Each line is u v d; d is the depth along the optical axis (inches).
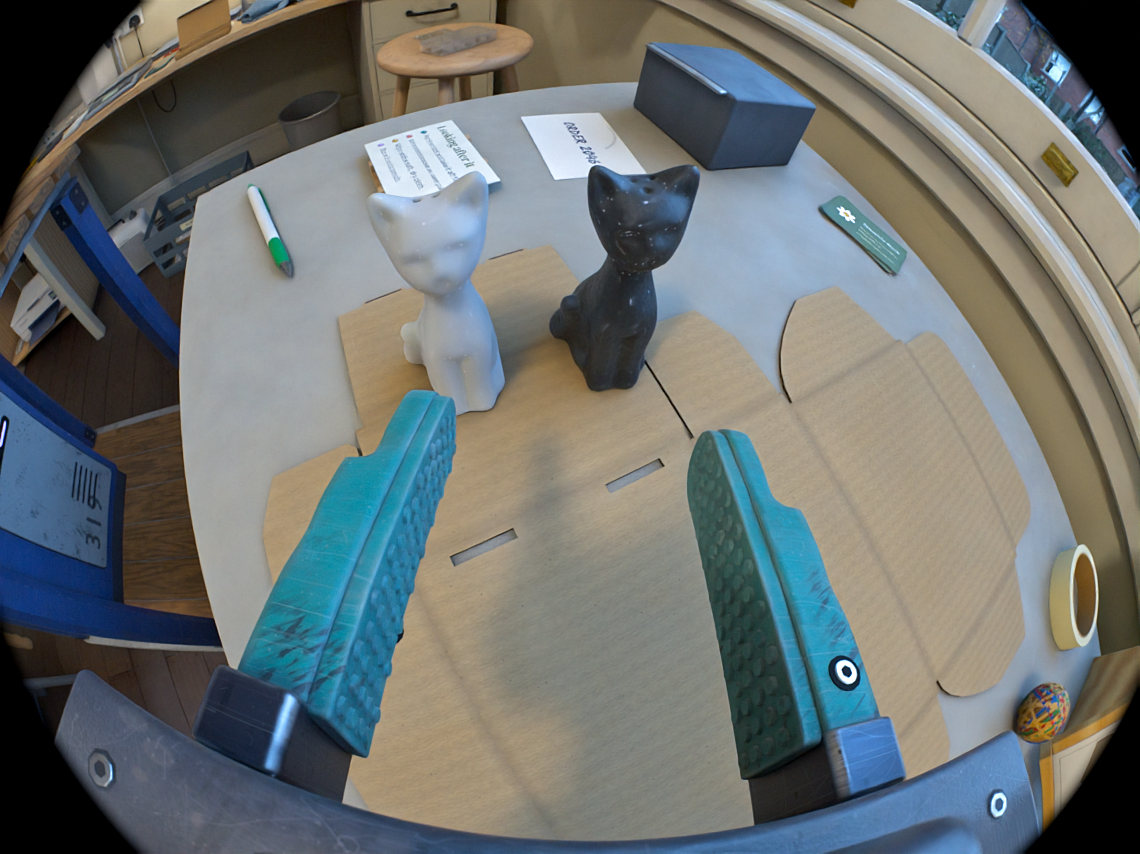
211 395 7.75
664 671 6.85
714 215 11.90
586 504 7.89
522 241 10.41
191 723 24.26
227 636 5.96
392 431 3.23
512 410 8.43
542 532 7.59
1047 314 11.16
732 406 9.12
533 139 12.43
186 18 17.94
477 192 4.84
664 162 12.77
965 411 10.36
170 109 34.39
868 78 13.05
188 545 26.02
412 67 22.36
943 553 8.37
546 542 7.53
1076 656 7.46
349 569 2.17
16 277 27.69
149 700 23.65
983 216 12.36
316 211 10.24
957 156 11.51
